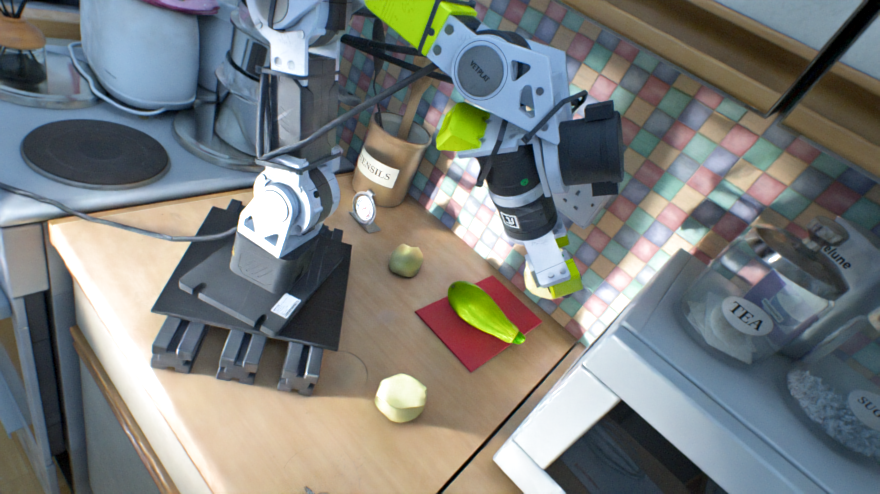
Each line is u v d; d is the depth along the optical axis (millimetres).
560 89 381
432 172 938
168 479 600
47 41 965
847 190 556
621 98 685
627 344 412
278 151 451
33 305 662
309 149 465
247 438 469
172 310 492
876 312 401
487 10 779
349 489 471
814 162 569
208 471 440
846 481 383
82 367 755
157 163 729
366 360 605
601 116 350
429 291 766
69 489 1094
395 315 690
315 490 457
